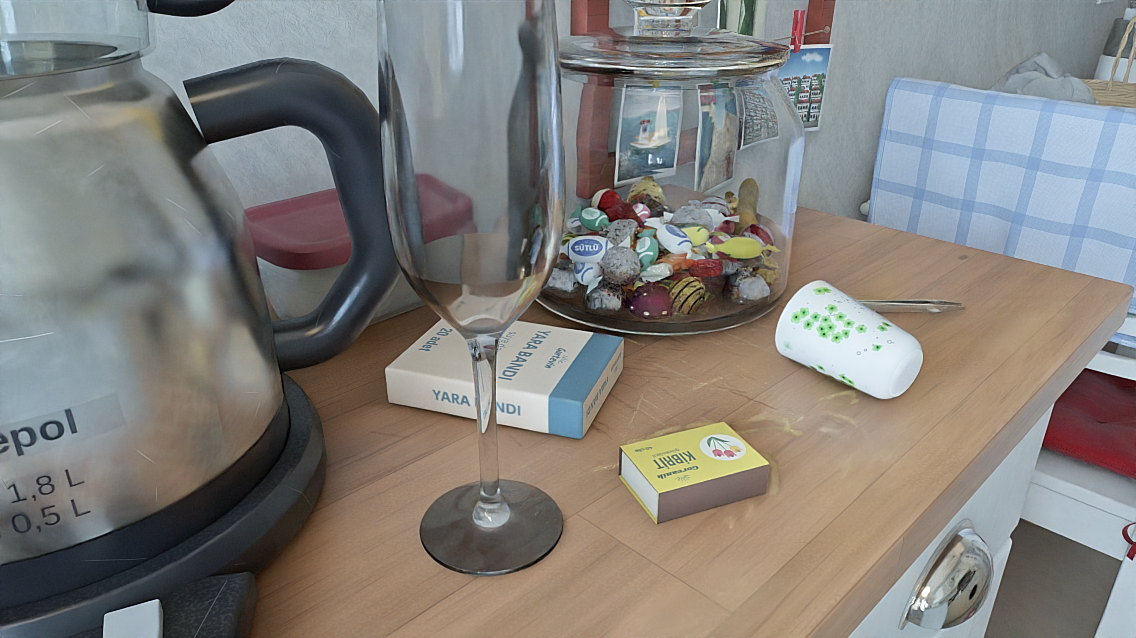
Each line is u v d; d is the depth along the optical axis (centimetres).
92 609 25.3
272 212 50.4
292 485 31.3
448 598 29.2
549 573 30.4
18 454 23.5
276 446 32.2
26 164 22.6
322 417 40.3
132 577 26.2
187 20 47.2
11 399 23.0
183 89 48.2
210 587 26.9
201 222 27.1
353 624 28.2
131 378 25.0
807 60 92.7
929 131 95.7
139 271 24.7
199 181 27.7
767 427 39.6
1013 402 41.8
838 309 42.2
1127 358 92.5
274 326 33.9
